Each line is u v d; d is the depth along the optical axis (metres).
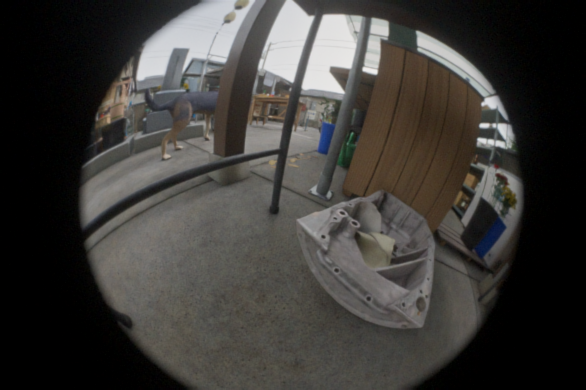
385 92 0.373
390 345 0.123
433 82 0.224
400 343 0.119
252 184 0.557
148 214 0.255
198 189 0.439
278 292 0.229
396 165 0.480
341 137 0.468
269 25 0.209
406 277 0.247
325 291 0.248
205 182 0.494
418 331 0.131
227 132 0.419
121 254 0.106
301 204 0.511
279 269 0.275
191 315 0.126
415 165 0.434
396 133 0.428
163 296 0.122
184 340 0.075
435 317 0.146
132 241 0.158
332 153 0.505
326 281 0.232
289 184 0.626
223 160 0.194
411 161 0.438
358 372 0.081
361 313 0.175
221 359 0.078
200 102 0.683
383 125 0.443
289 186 0.610
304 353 0.126
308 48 0.183
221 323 0.140
